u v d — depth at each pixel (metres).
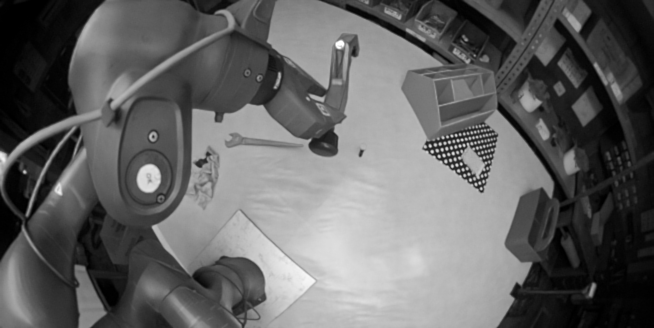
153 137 0.102
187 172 0.137
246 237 0.609
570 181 0.573
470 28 0.798
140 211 0.101
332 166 0.699
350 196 0.665
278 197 0.668
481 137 0.724
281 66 0.221
